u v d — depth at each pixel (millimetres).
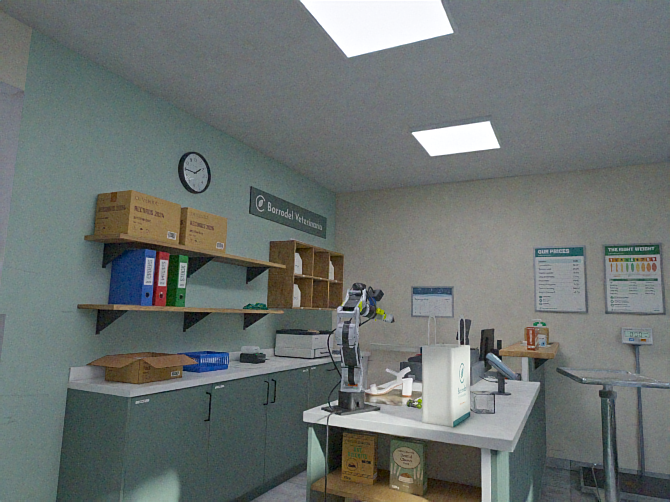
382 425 1675
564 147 3840
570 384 4214
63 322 2506
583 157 4062
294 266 4119
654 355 3969
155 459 2443
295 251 4514
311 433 1815
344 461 1856
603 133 3530
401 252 5080
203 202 3502
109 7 2220
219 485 2876
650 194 4134
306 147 4022
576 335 4244
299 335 4110
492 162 4264
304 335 4089
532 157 4101
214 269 3589
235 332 3790
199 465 2728
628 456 3957
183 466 2616
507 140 3727
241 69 2754
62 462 2453
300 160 4371
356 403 1856
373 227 5264
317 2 2084
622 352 4072
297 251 4504
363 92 2994
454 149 3861
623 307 4107
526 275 4495
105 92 2780
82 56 2653
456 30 2254
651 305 4019
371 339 5101
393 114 3308
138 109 2992
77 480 2387
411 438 1961
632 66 2594
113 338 2777
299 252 4493
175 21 2313
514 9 2146
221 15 2255
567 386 4222
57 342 2473
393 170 4588
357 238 5333
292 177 4657
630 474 3859
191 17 2277
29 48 2390
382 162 4357
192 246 2995
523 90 2904
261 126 3595
